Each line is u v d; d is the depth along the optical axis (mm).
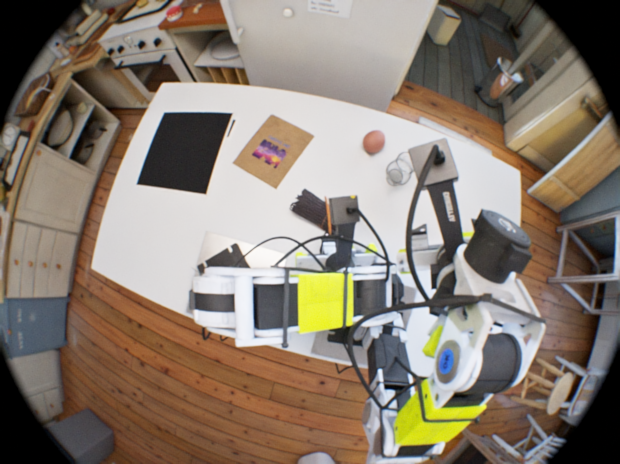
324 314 282
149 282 623
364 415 292
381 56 611
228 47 931
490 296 134
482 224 180
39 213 878
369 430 260
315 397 1249
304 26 567
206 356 1284
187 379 1262
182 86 711
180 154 669
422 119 1459
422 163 218
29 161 702
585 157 817
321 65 729
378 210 643
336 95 876
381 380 319
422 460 204
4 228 586
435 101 1489
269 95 694
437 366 172
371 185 652
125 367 1263
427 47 1575
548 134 1074
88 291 1333
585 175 917
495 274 175
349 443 1197
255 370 1274
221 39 936
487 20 1646
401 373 335
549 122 962
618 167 632
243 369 1274
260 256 621
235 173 660
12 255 673
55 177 955
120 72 989
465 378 138
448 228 236
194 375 1266
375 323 319
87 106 1069
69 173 1067
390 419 254
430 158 171
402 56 581
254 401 1246
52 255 1046
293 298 267
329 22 532
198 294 268
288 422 1226
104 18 719
